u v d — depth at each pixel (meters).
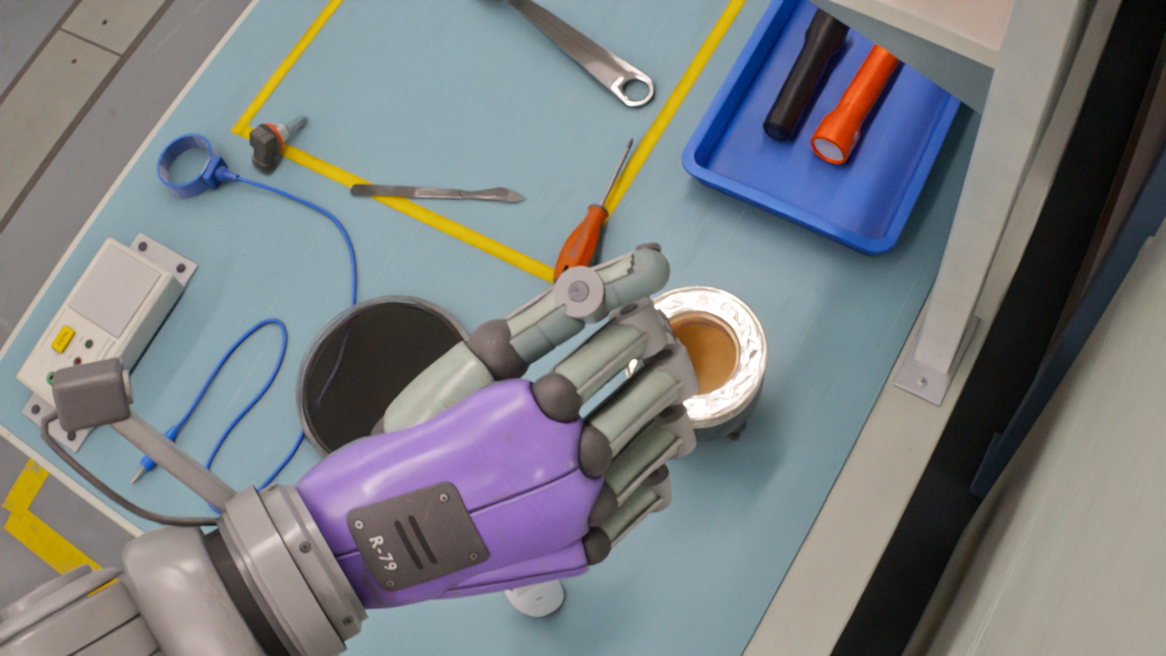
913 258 0.920
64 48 2.173
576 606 0.854
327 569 0.383
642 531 0.868
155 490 0.932
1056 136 0.947
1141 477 0.409
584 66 1.014
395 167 1.015
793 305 0.918
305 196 1.017
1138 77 1.830
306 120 1.048
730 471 0.876
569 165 0.992
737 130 0.979
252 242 1.007
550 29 1.028
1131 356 0.596
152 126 2.059
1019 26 0.508
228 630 0.372
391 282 0.973
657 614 0.843
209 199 1.031
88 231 1.039
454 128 1.022
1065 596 0.455
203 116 1.069
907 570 1.590
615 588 0.855
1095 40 0.978
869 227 0.930
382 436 0.397
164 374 0.971
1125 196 1.070
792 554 0.846
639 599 0.849
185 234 1.021
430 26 1.069
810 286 0.922
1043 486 0.759
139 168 1.057
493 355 0.397
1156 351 0.510
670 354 0.418
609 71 1.011
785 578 0.843
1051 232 1.747
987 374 1.678
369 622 0.869
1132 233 0.899
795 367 0.899
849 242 0.895
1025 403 1.286
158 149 1.062
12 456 1.846
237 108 1.066
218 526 0.391
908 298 0.908
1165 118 0.922
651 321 0.408
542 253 0.964
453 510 0.388
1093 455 0.576
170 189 1.027
